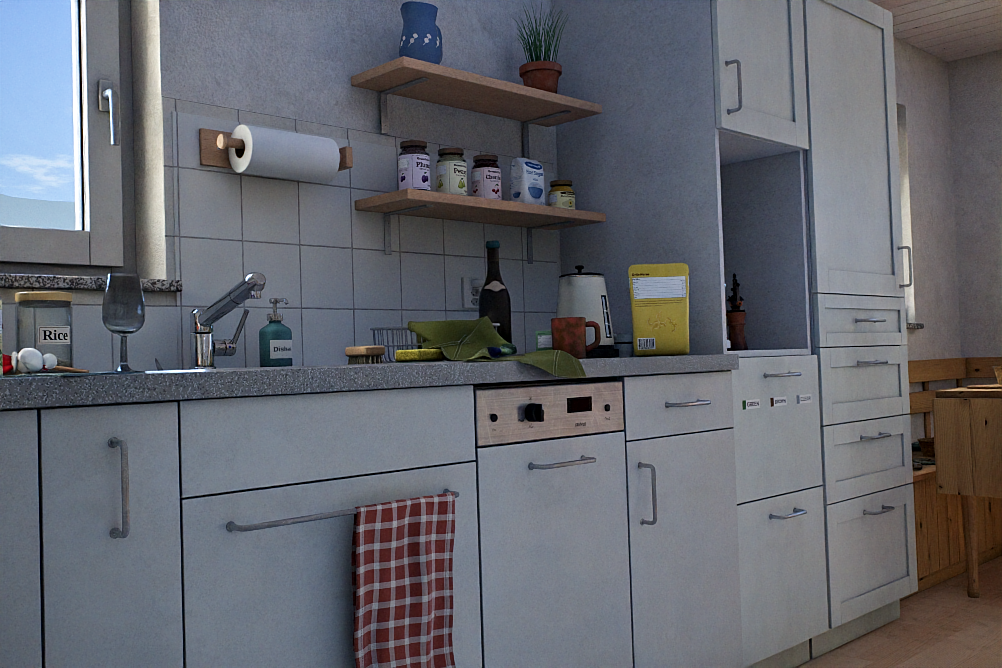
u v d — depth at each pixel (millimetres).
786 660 2800
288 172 2187
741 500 2556
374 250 2474
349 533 1672
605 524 2141
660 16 2706
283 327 2133
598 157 2865
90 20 2122
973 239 5073
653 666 2237
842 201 3039
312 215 2350
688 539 2352
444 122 2671
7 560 1293
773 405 2687
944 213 5046
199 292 2138
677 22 2665
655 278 2450
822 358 2891
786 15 2847
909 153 4777
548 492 2020
